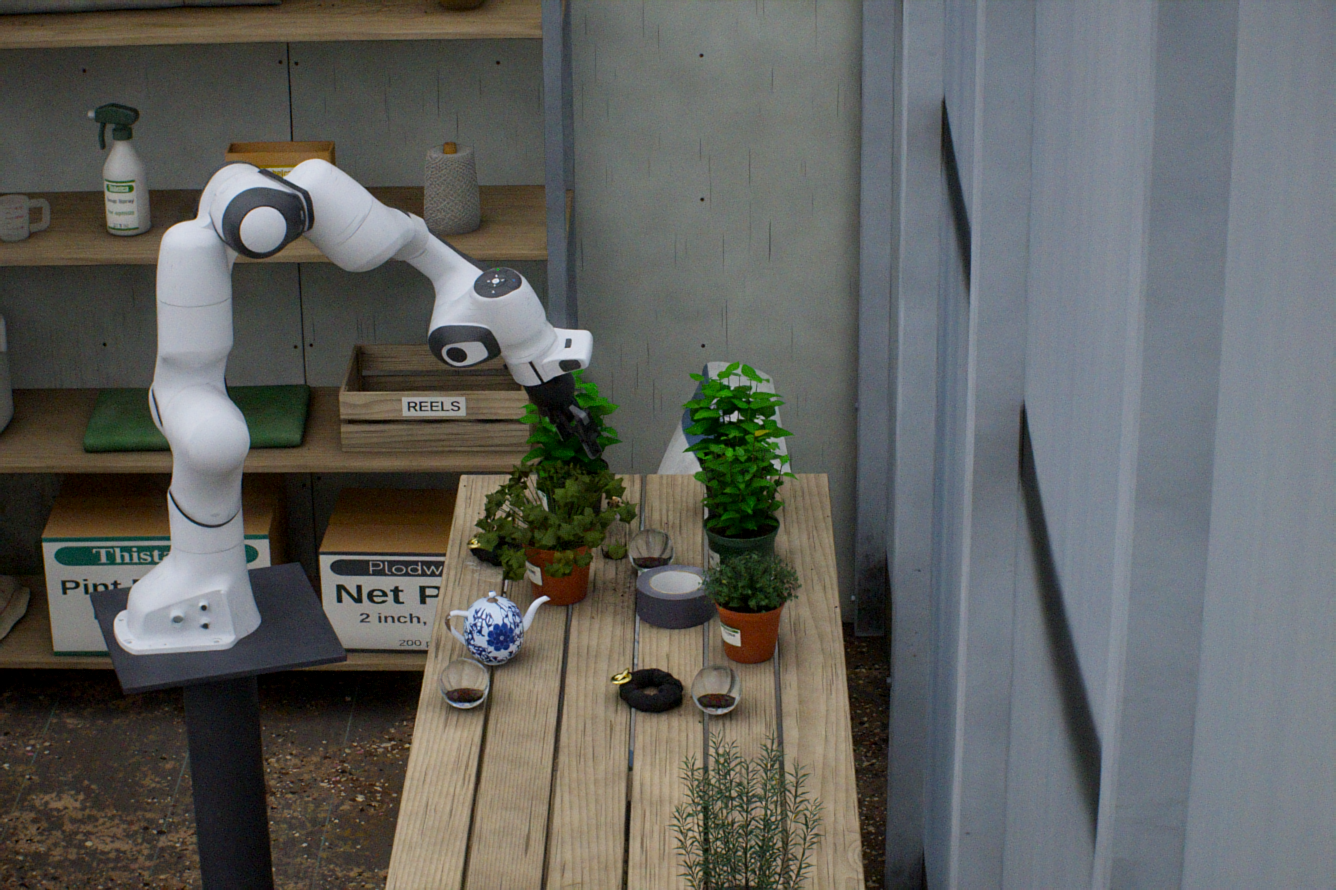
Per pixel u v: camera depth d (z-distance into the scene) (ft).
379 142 19.167
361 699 19.507
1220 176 6.565
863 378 19.572
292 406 19.063
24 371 19.796
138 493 19.345
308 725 19.176
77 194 19.047
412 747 13.621
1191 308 6.687
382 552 18.823
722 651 14.495
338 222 14.023
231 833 14.999
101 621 14.750
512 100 19.054
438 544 18.911
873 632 20.291
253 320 19.648
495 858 12.710
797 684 14.172
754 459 15.715
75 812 18.117
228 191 13.832
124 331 19.682
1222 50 6.452
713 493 15.001
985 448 11.171
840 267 19.483
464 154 18.075
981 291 10.929
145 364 19.773
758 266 19.484
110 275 19.528
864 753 18.798
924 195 14.985
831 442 19.963
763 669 14.317
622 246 19.436
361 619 19.013
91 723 19.187
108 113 18.035
